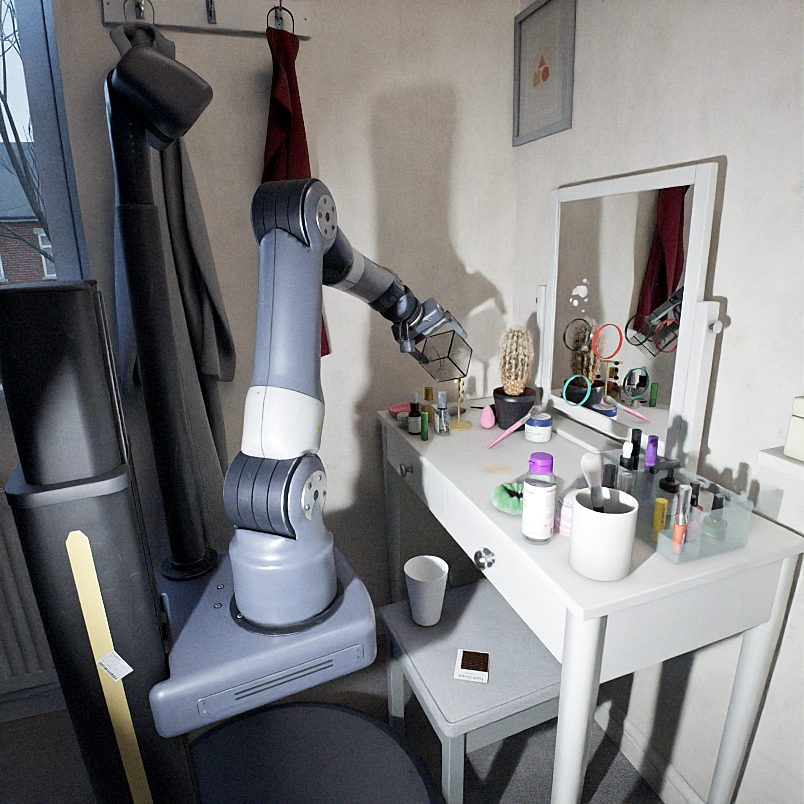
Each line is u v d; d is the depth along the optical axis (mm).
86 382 514
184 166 1085
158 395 728
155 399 729
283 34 1107
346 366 1427
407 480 1296
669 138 949
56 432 509
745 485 883
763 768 890
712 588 725
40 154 1206
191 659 633
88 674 564
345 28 1212
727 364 892
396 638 1046
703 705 1012
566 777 735
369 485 1542
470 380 1562
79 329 501
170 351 726
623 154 1062
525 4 1307
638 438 907
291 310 662
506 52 1349
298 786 931
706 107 867
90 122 1097
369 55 1244
